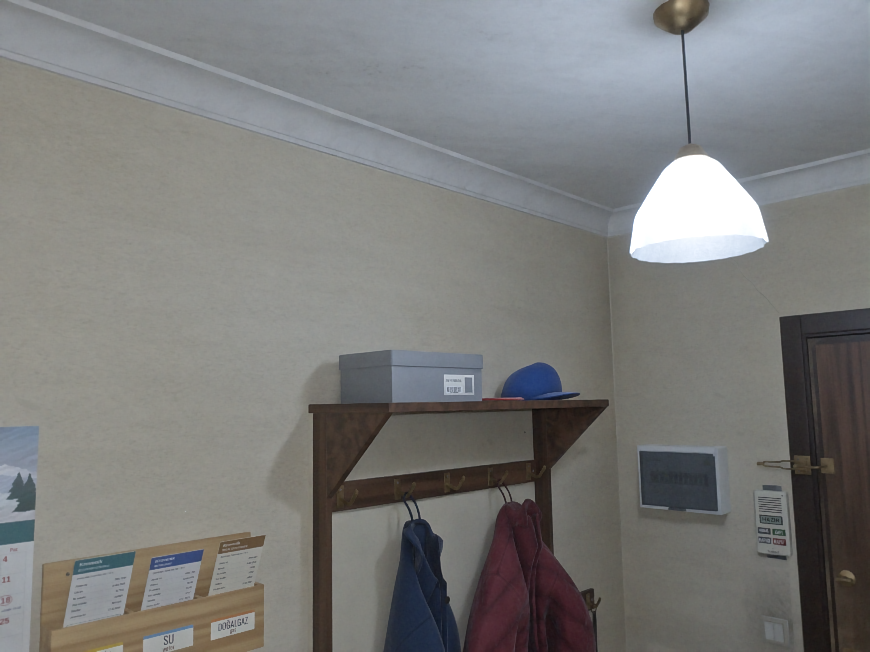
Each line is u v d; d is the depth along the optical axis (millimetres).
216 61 1483
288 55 1464
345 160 1851
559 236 2545
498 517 1995
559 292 2511
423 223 2041
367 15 1319
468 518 2031
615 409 2708
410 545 1728
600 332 2684
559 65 1530
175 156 1509
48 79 1337
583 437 2532
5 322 1246
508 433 2199
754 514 2311
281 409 1638
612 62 1520
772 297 2319
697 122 1857
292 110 1689
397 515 1838
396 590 1716
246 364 1584
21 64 1305
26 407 1257
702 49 1469
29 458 1243
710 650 2382
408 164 1997
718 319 2444
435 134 1910
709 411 2444
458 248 2141
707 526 2420
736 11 1326
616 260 2750
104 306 1372
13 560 1210
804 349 2237
